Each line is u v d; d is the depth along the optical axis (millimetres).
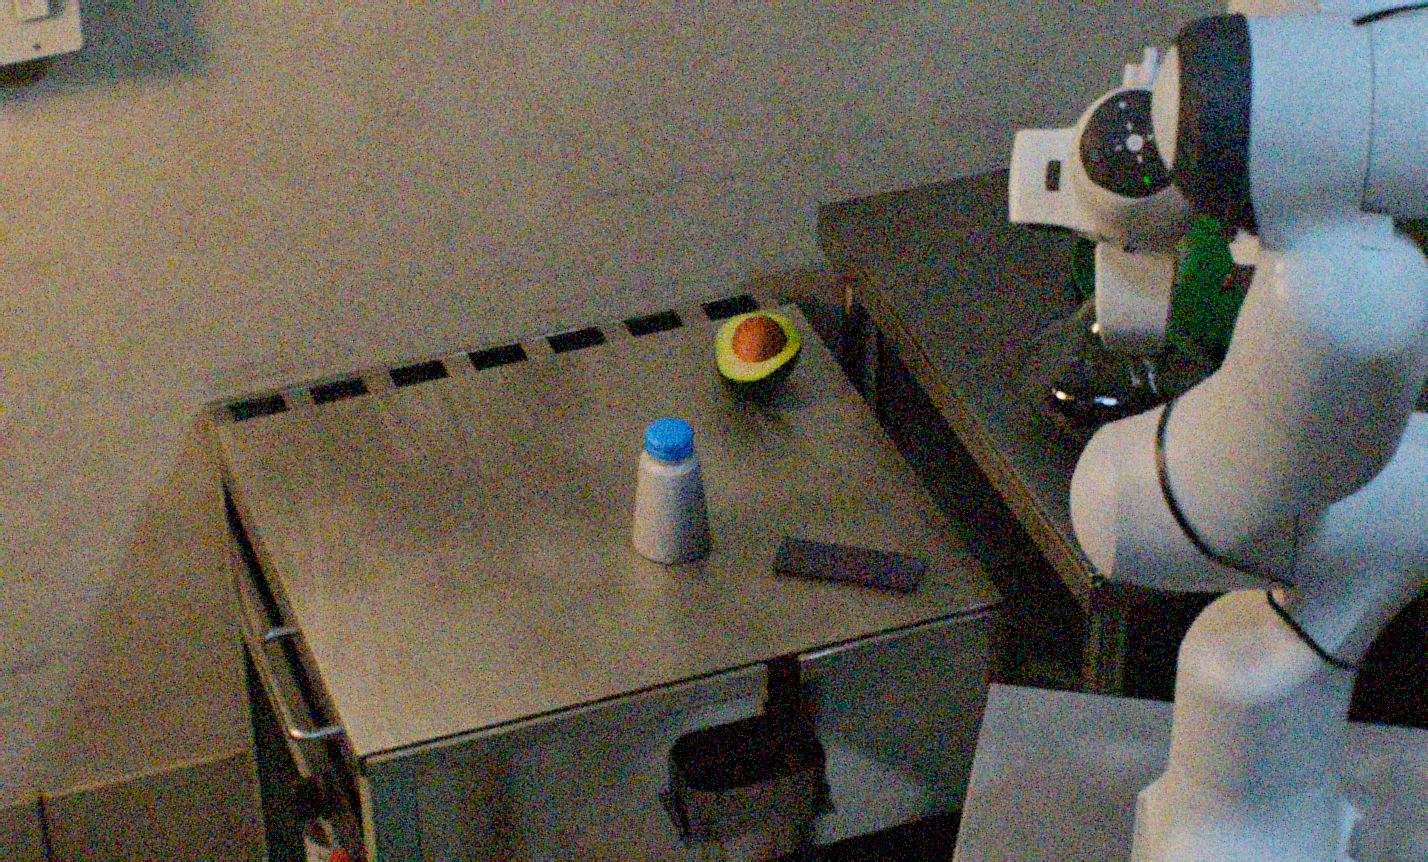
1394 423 1932
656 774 2718
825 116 3105
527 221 3054
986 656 2775
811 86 3083
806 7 3036
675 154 3071
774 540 2828
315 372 3060
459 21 2922
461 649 2716
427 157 2982
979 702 2800
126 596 3116
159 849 3276
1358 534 2079
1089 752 2450
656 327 3147
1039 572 3482
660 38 3001
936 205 3033
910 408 3320
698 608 2756
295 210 2964
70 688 3149
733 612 2752
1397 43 1839
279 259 2984
